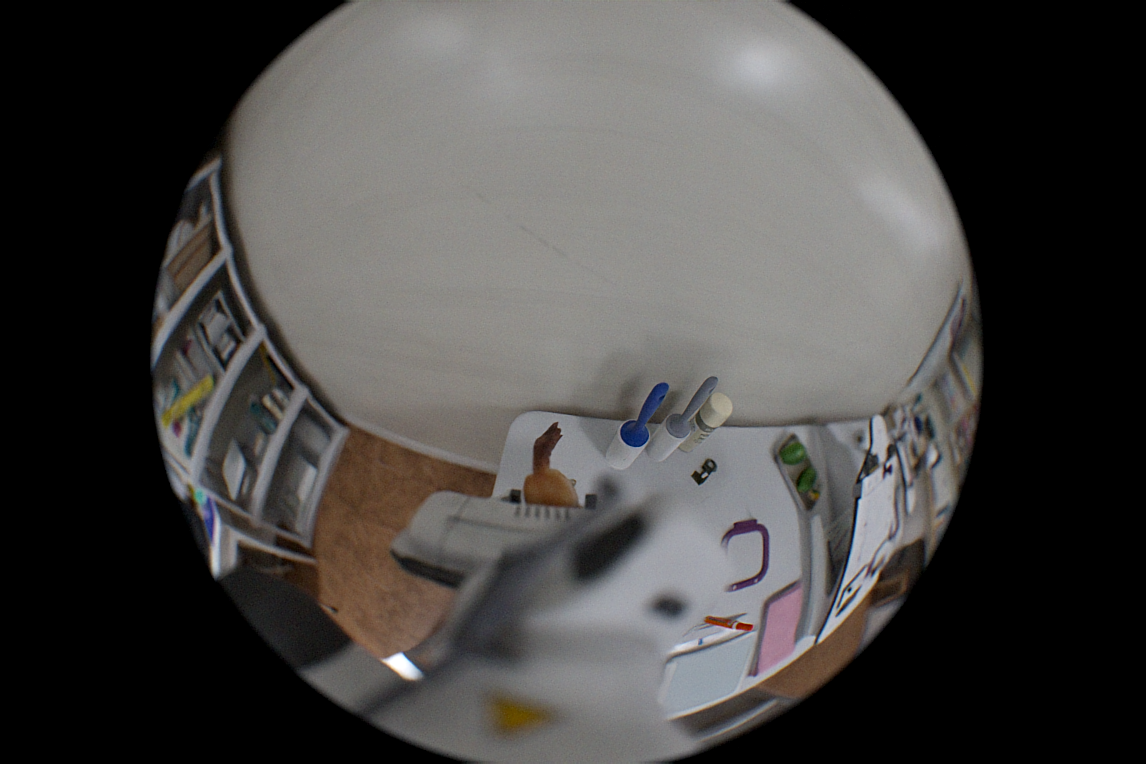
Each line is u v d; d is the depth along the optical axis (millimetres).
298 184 167
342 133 134
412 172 219
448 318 407
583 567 57
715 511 350
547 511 160
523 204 259
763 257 248
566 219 269
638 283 320
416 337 454
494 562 98
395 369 559
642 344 399
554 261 313
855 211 120
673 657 138
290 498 543
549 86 145
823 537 221
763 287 280
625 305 349
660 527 56
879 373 312
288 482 587
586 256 303
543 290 348
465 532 116
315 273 338
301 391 703
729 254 261
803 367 374
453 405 640
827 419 518
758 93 85
